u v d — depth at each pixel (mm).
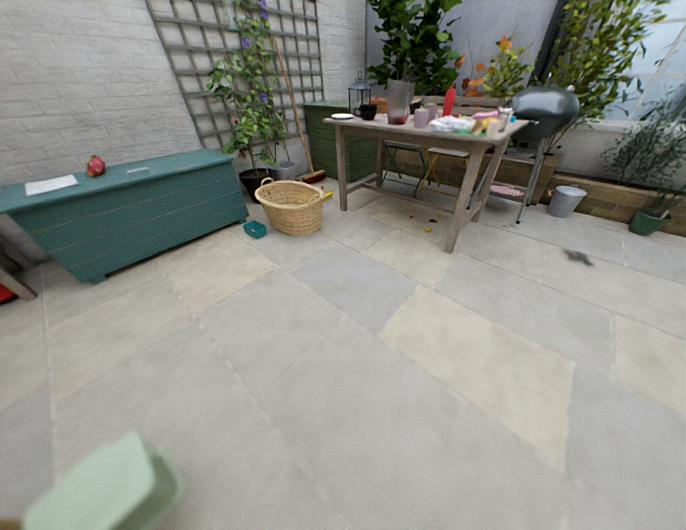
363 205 2196
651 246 1607
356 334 1092
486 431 786
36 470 726
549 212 1993
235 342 1069
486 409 839
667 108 1643
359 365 974
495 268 1450
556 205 1922
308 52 2376
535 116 1489
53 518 509
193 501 667
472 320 1145
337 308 1222
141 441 619
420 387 901
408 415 827
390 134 1452
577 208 2003
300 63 2350
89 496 535
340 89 2859
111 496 535
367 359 994
